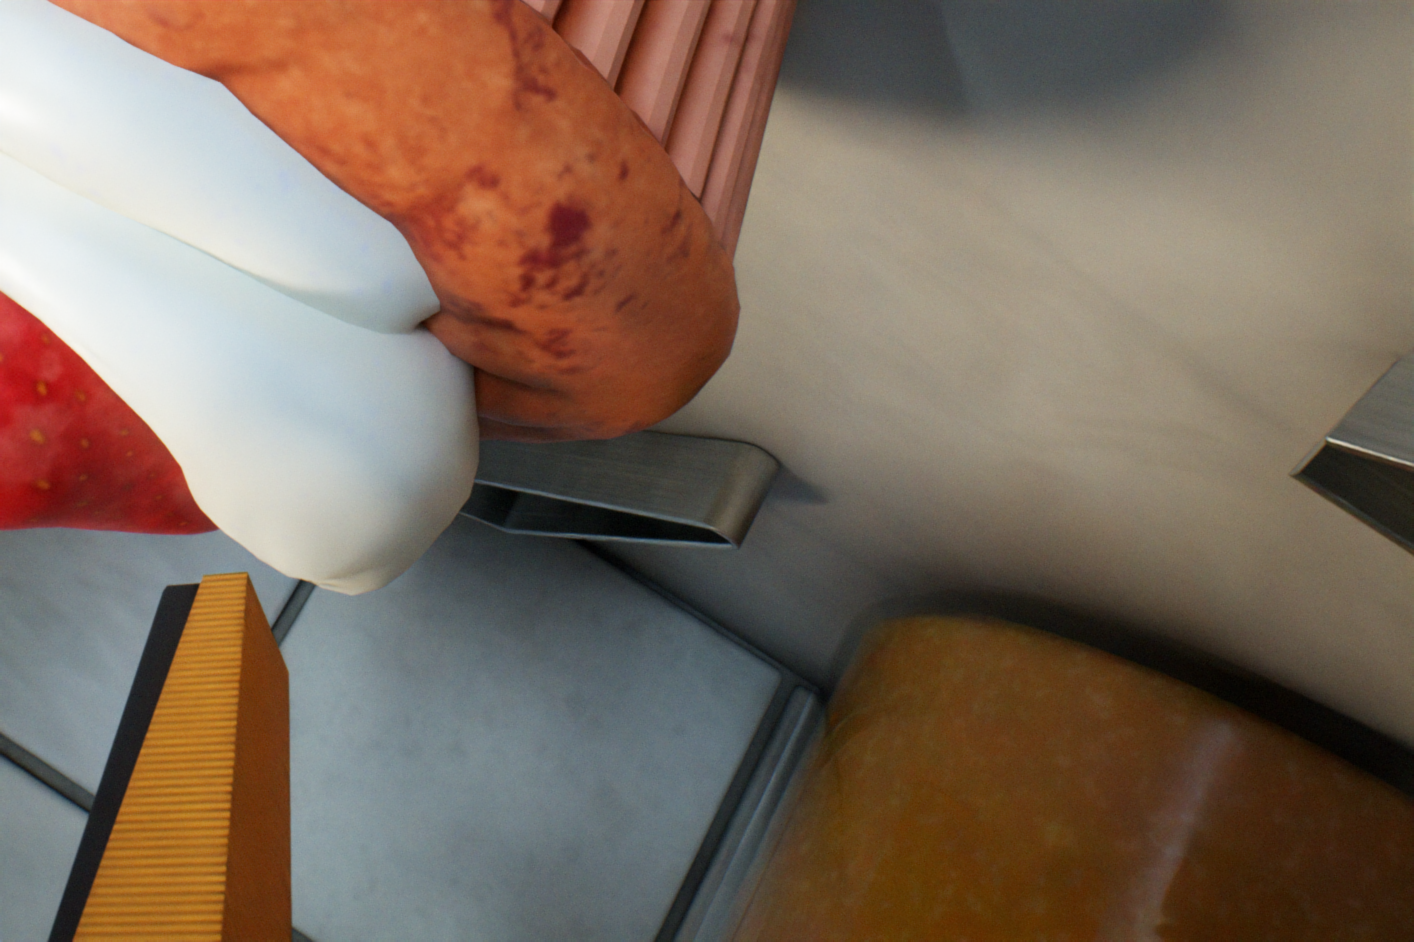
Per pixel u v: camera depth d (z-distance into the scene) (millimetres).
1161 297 163
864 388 223
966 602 275
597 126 92
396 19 88
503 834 367
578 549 388
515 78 89
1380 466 145
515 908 363
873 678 263
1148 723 227
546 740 374
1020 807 229
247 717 70
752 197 194
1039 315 180
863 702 261
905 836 234
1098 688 233
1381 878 214
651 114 97
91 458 103
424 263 95
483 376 107
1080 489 212
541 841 367
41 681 365
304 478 97
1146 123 141
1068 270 168
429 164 91
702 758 377
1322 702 226
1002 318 185
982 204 167
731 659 384
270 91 89
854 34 154
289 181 91
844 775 254
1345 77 123
